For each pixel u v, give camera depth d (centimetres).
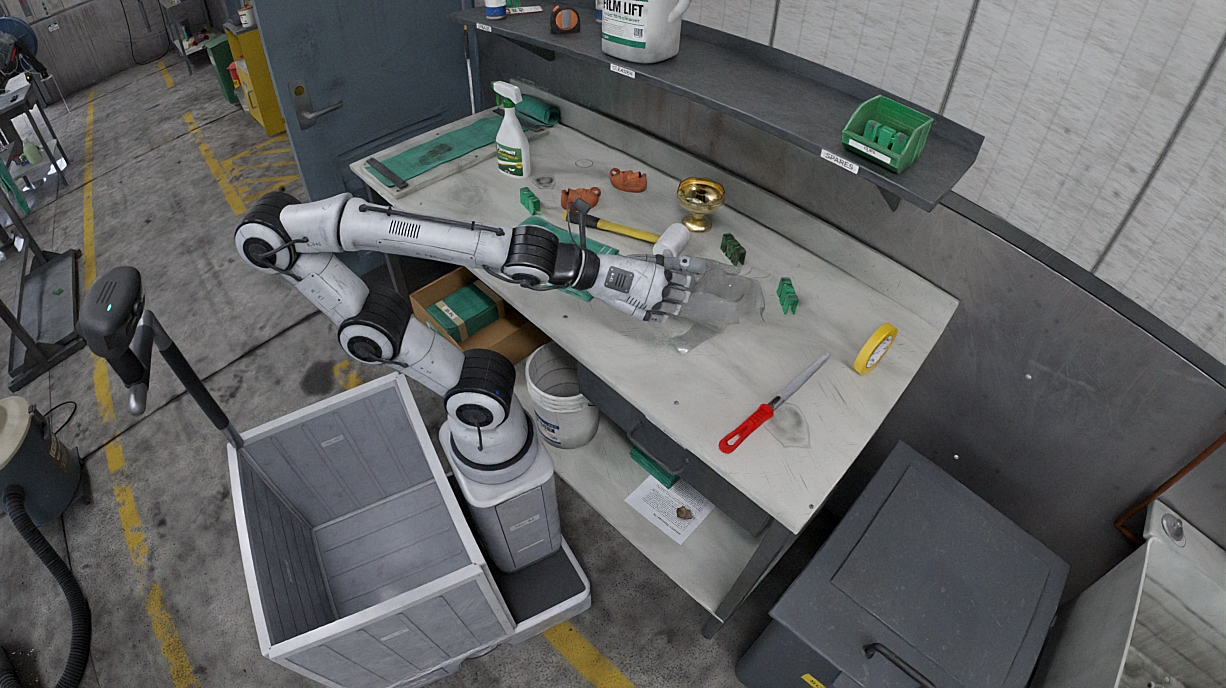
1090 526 104.0
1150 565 82.8
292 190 316.7
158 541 156.2
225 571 153.1
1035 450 109.4
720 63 111.4
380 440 140.2
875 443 149.7
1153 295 74.8
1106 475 96.2
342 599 134.1
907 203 108.2
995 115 84.3
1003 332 104.3
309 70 154.2
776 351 109.2
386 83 178.4
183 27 538.0
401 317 94.7
